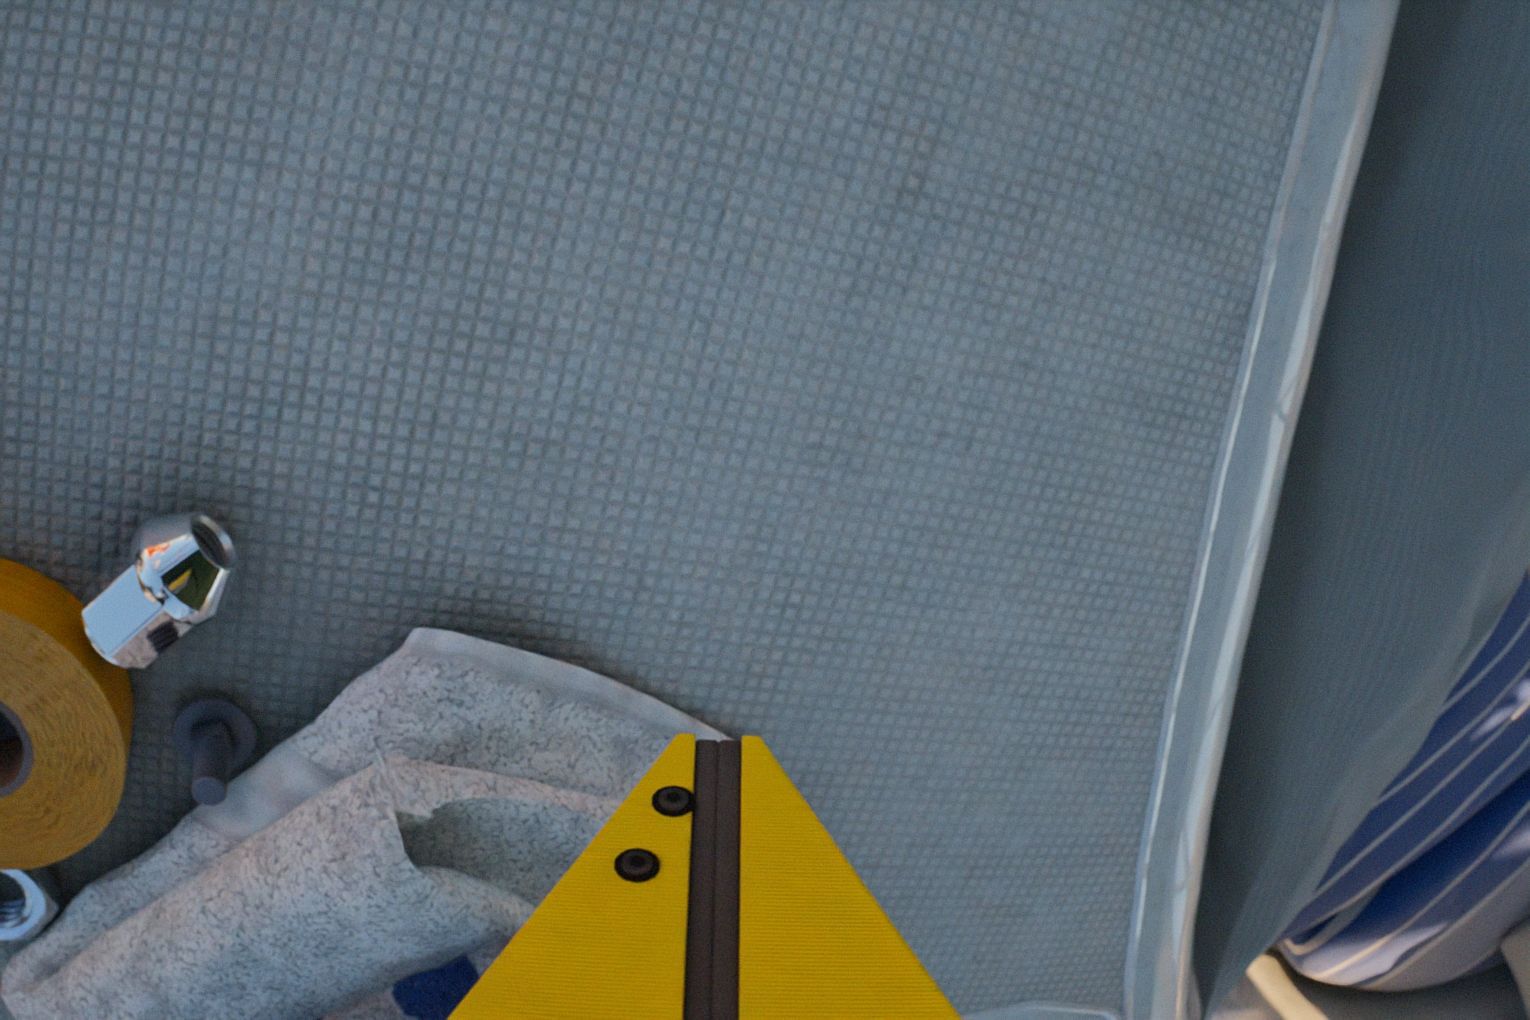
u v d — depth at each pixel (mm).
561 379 270
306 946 266
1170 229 294
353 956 274
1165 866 403
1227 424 325
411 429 266
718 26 245
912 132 266
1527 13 366
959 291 287
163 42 215
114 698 256
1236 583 354
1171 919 420
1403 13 421
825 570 311
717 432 286
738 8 244
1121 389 311
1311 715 477
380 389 260
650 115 250
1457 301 447
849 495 303
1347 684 471
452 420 267
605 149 250
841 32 252
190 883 268
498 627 293
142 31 212
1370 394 467
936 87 263
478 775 278
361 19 225
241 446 256
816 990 91
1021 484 315
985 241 283
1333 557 469
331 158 235
